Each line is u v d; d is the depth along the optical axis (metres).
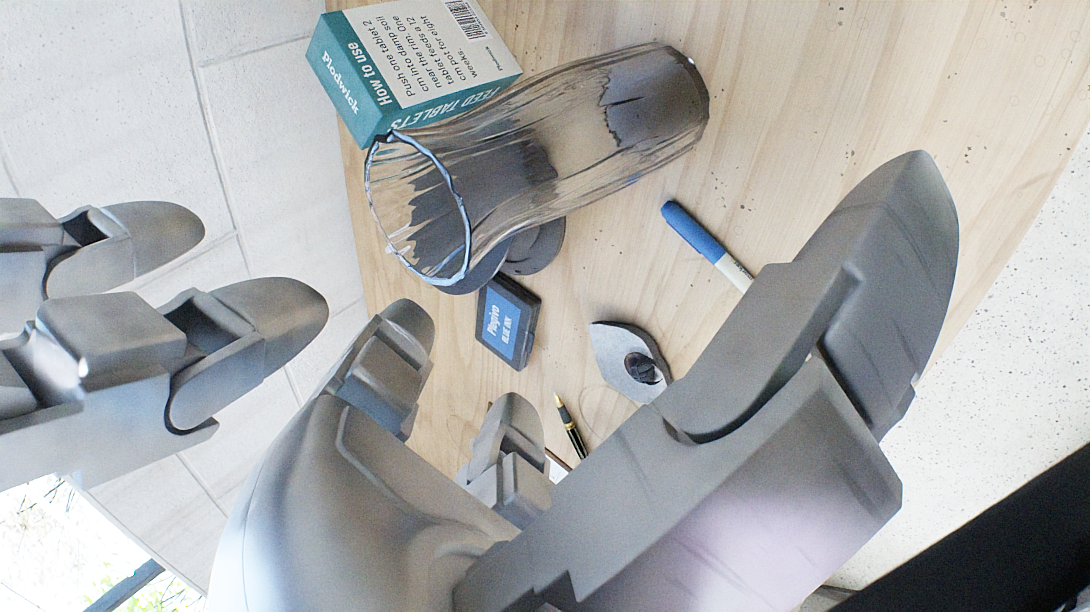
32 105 0.302
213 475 0.687
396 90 0.305
